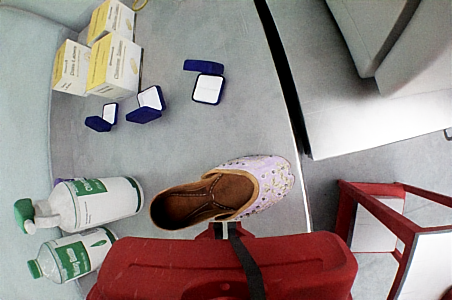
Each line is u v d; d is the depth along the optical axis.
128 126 0.418
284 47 0.317
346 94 0.287
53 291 0.318
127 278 0.117
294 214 0.311
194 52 0.369
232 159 0.344
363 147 0.279
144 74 0.408
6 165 0.289
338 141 0.292
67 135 0.489
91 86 0.328
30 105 0.376
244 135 0.338
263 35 0.328
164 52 0.392
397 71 0.155
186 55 0.375
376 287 0.975
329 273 0.110
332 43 0.291
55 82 0.360
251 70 0.334
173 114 0.381
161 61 0.394
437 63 0.096
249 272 0.113
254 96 0.333
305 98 0.307
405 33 0.115
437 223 0.850
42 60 0.405
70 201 0.242
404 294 0.217
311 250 0.149
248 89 0.336
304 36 0.306
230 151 0.345
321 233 0.170
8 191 0.284
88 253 0.336
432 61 0.097
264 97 0.328
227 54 0.348
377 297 0.963
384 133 0.267
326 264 0.130
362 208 0.831
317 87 0.301
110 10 0.338
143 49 0.409
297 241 0.163
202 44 0.364
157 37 0.401
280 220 0.318
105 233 0.409
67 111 0.495
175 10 0.389
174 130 0.379
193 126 0.367
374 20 0.151
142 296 0.104
